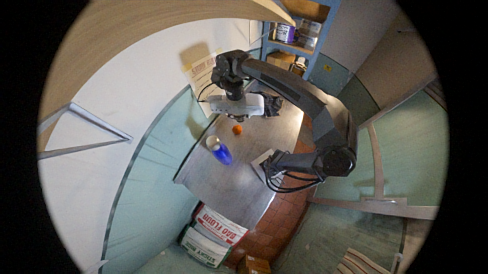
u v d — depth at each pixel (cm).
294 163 22.6
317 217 69.8
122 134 11.8
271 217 105.1
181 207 57.8
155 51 10.3
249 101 28.3
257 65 11.9
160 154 28.5
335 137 7.5
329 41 59.4
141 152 19.7
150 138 22.0
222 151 33.8
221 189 45.5
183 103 29.8
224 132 58.5
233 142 55.8
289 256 56.1
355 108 69.9
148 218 25.0
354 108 72.0
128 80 8.7
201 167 50.1
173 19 5.3
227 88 21.5
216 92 43.7
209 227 70.7
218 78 21.9
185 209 65.8
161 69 15.0
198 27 14.0
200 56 23.1
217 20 15.8
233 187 46.0
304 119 169.2
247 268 52.4
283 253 67.2
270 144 54.9
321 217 64.2
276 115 62.8
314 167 15.3
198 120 43.0
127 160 14.8
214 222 73.7
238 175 48.5
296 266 37.9
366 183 32.5
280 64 60.4
